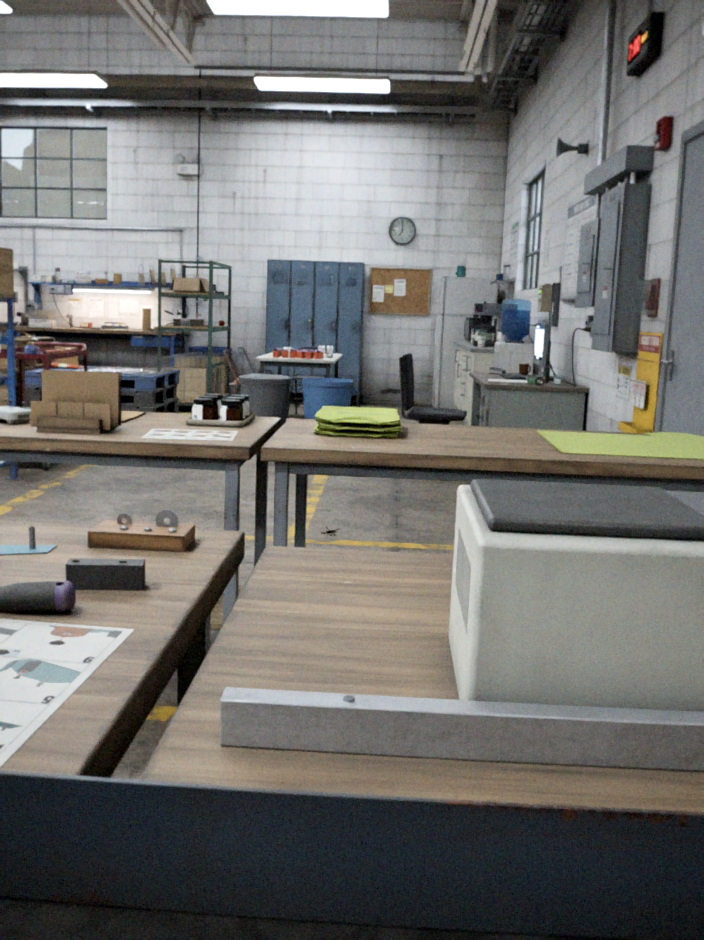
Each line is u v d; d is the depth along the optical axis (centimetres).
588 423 620.7
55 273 1184.0
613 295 502.9
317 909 47.4
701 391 398.4
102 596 100.0
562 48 776.8
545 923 46.9
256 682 83.4
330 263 1136.5
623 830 45.8
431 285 1181.3
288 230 1178.4
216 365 1061.6
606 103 572.1
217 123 1159.5
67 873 47.8
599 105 623.2
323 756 69.9
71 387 289.3
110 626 90.7
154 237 1188.7
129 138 1168.3
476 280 1103.8
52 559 113.6
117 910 47.8
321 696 71.4
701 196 407.5
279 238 1180.8
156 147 1168.5
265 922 47.4
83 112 1165.4
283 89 1118.6
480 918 47.0
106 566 101.7
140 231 1188.2
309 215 1173.8
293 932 46.7
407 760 69.8
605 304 517.4
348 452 265.2
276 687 82.5
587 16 673.8
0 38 1154.2
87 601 98.1
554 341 764.0
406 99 1135.4
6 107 1161.1
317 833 46.6
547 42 808.6
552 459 263.4
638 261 494.2
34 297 1207.4
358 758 69.8
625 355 529.5
